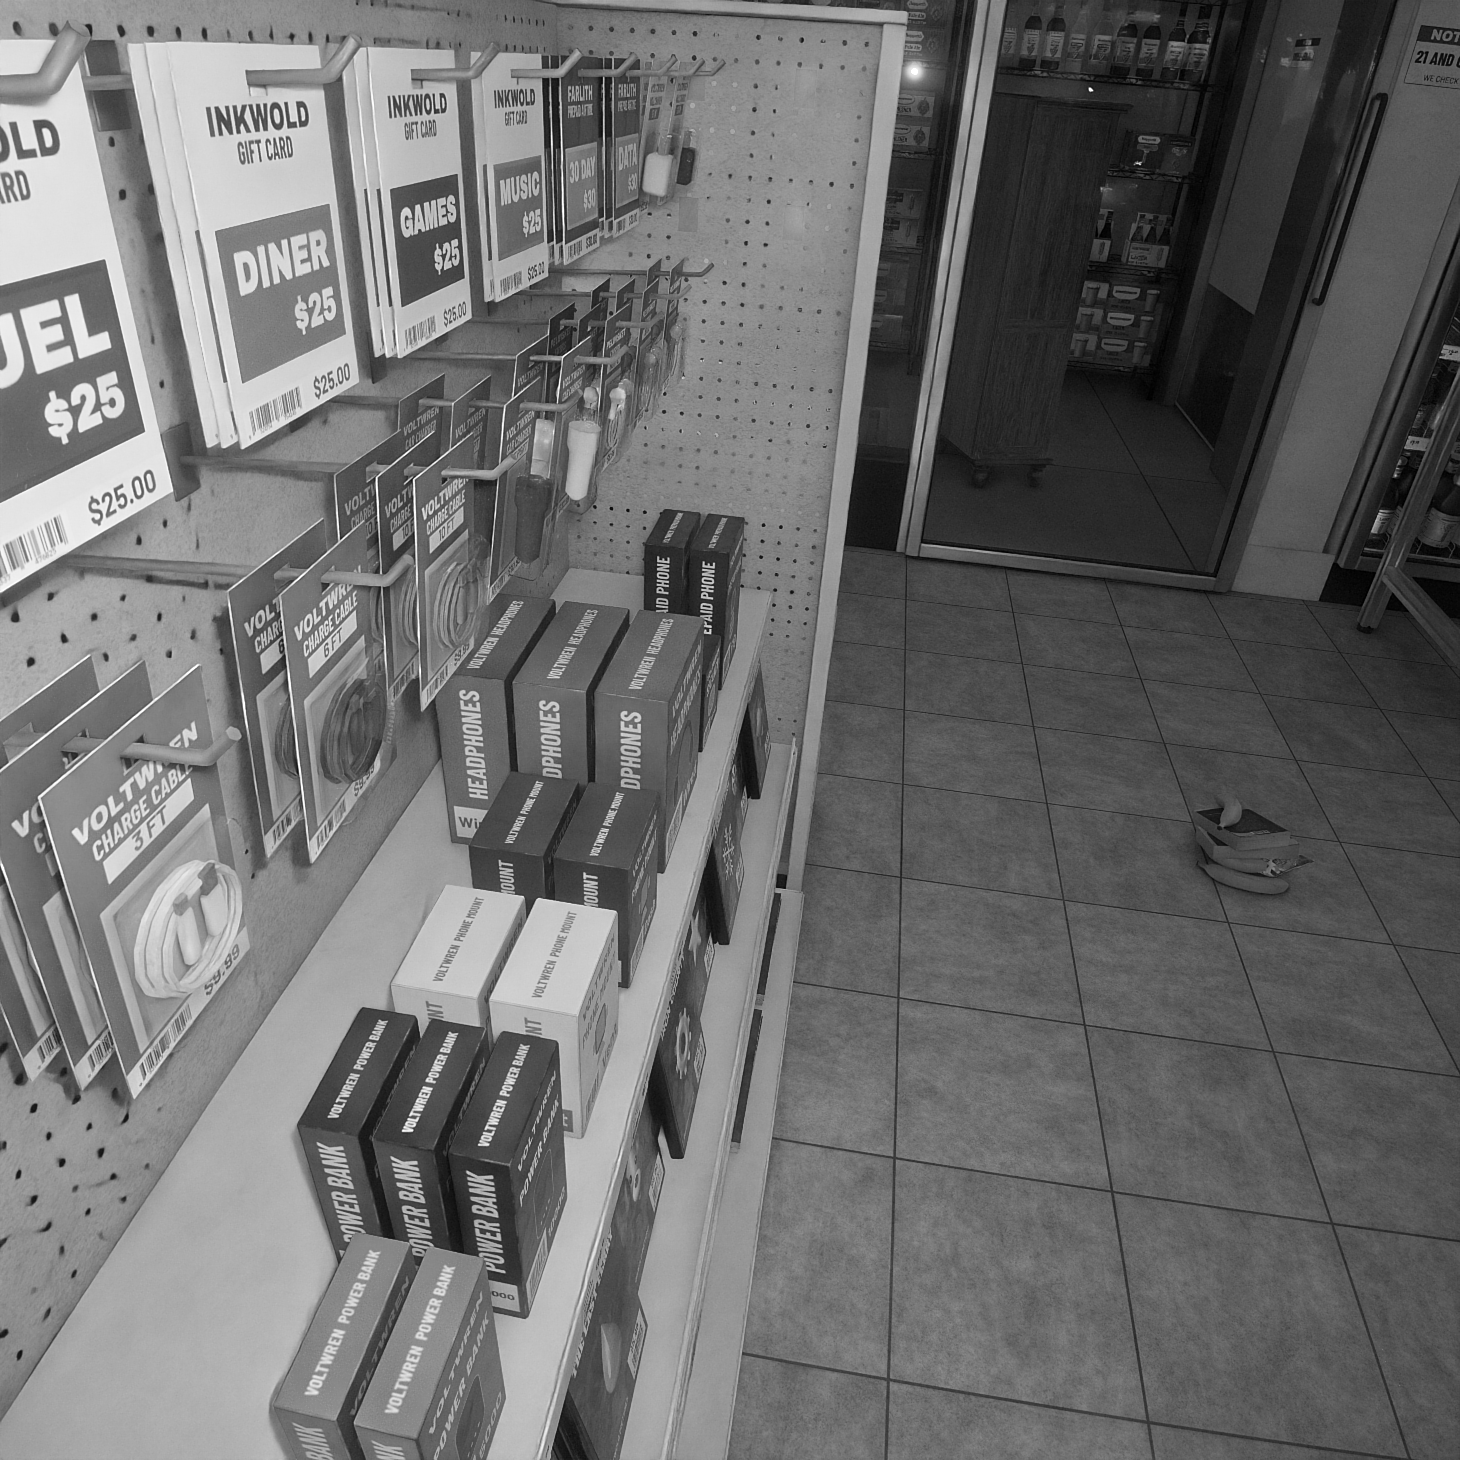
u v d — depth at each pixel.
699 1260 0.907
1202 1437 1.210
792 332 1.370
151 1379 0.578
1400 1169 1.536
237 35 0.610
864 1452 1.184
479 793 0.955
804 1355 1.275
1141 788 2.350
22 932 0.380
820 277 1.328
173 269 0.360
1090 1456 1.189
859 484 3.310
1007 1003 1.786
